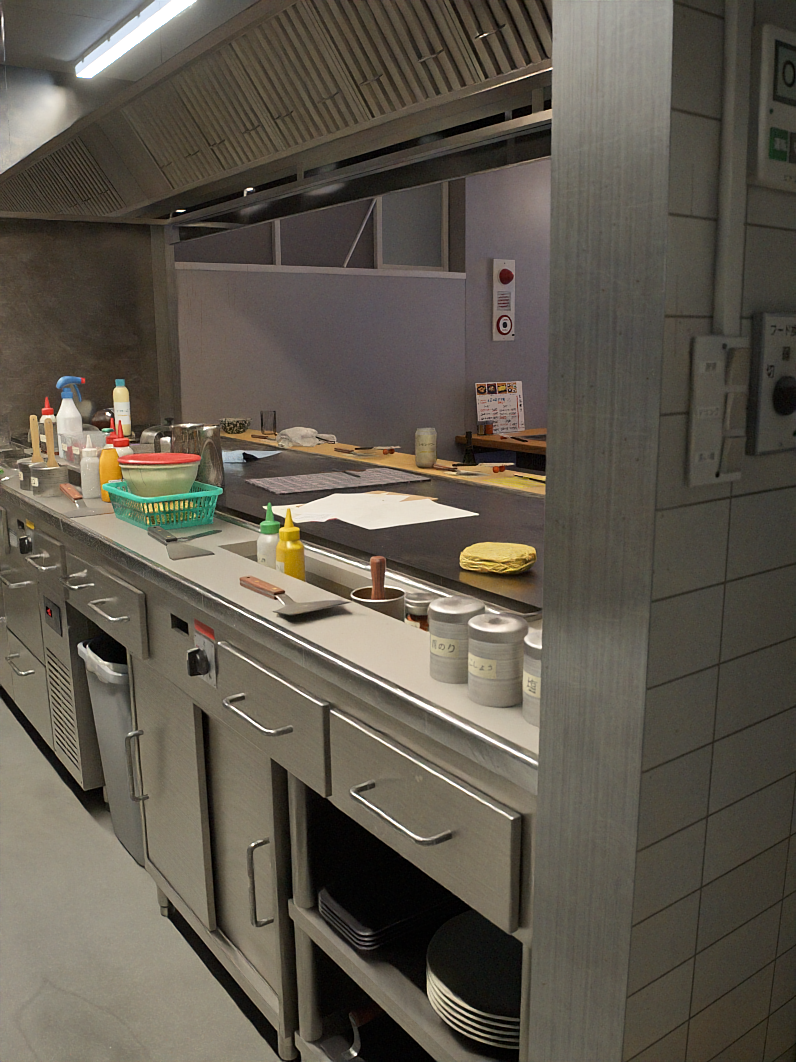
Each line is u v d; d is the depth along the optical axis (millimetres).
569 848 854
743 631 827
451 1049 1140
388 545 1836
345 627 1305
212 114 3255
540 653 944
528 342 5602
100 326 4259
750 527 806
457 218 5227
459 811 991
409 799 1069
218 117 3234
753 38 693
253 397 4594
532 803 913
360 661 1167
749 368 767
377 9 2345
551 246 774
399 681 1097
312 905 1444
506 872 938
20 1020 1709
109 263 4234
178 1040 1665
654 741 775
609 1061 844
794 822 946
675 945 852
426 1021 1190
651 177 682
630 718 771
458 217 5219
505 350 5505
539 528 1984
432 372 5216
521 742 928
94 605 1896
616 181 709
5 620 2938
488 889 967
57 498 2406
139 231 4289
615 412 742
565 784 847
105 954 1908
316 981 1475
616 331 730
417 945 1346
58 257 4096
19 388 4094
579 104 728
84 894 2122
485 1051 1136
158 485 2007
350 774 1175
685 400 724
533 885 928
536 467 5146
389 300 4967
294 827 1412
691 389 723
